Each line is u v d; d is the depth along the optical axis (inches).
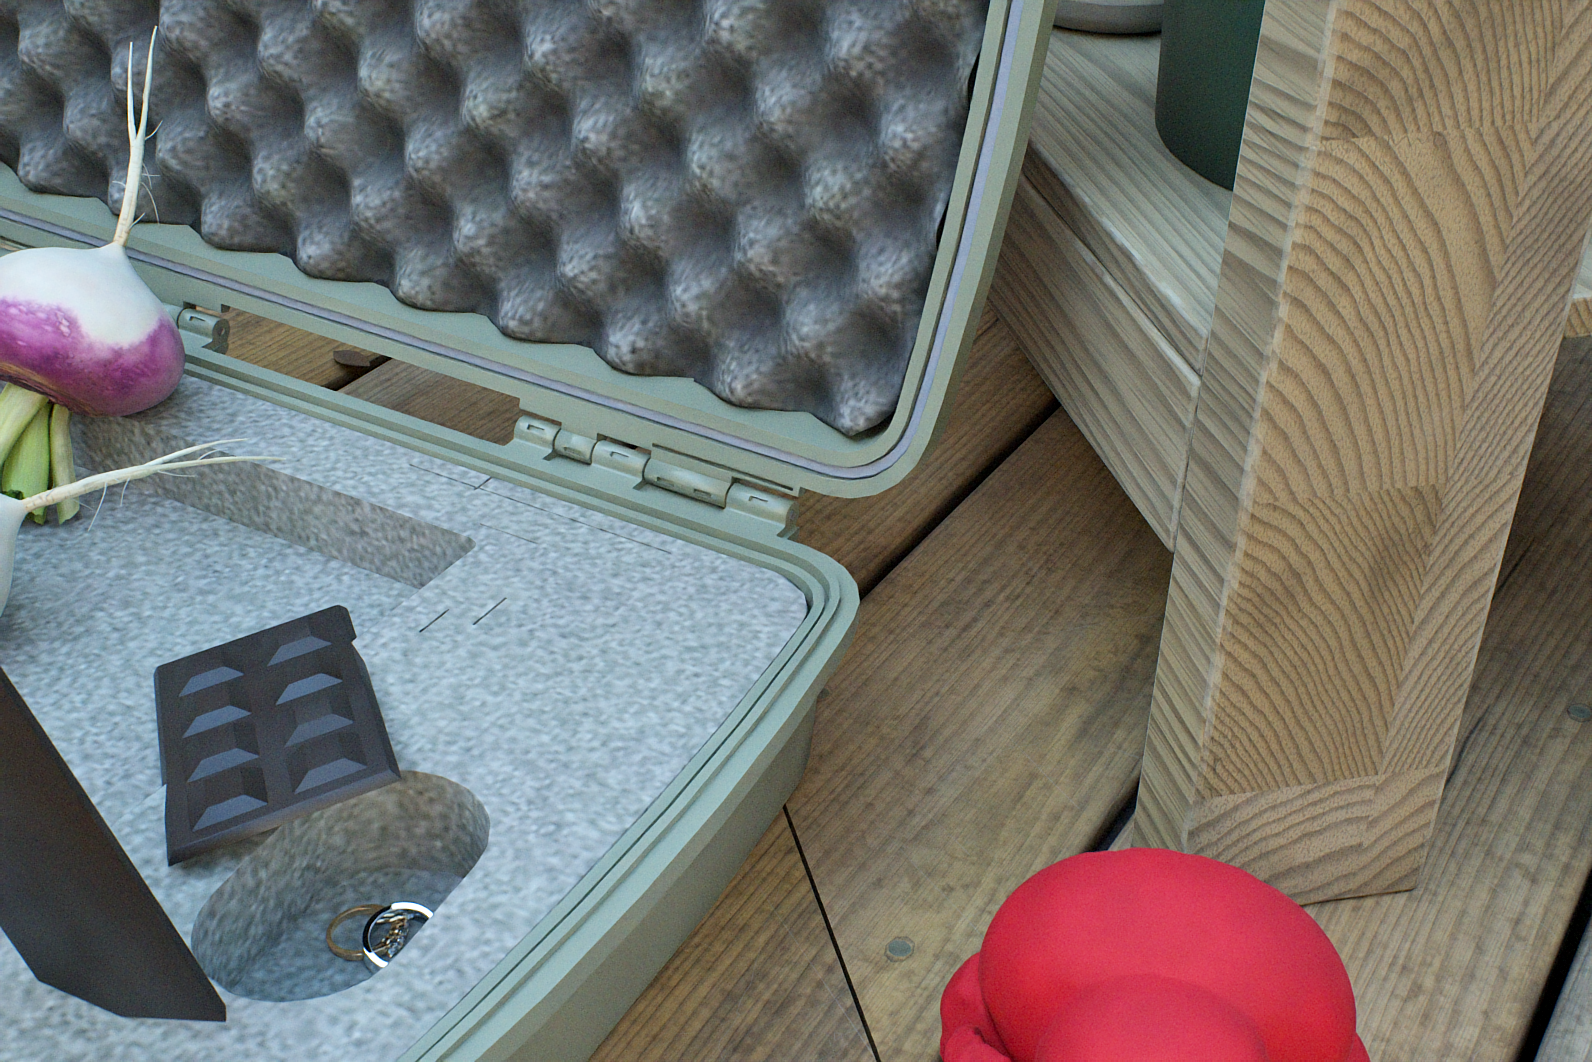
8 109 33.63
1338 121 20.71
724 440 28.49
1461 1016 25.47
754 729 24.33
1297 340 22.03
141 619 28.03
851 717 30.07
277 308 31.56
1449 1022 25.38
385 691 24.87
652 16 28.04
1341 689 24.98
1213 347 23.37
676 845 22.57
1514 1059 25.17
